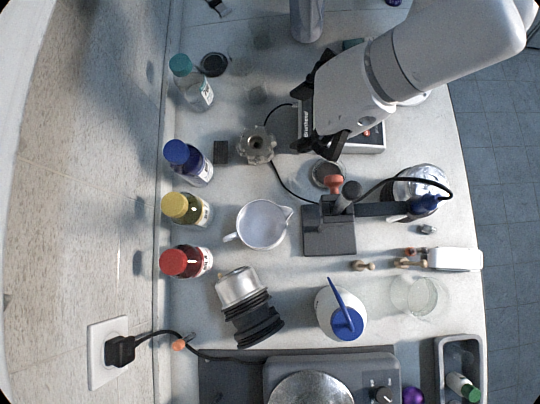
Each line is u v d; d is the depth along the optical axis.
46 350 0.264
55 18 0.291
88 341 0.327
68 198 0.320
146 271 0.492
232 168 0.588
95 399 0.325
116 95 0.426
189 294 0.546
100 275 0.370
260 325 0.443
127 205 0.447
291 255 0.543
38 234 0.273
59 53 0.304
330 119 0.350
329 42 0.626
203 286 0.547
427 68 0.246
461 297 0.498
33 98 0.269
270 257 0.546
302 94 0.439
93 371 0.321
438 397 0.449
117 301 0.402
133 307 0.442
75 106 0.335
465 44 0.212
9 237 0.237
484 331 0.481
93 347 0.328
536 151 1.383
